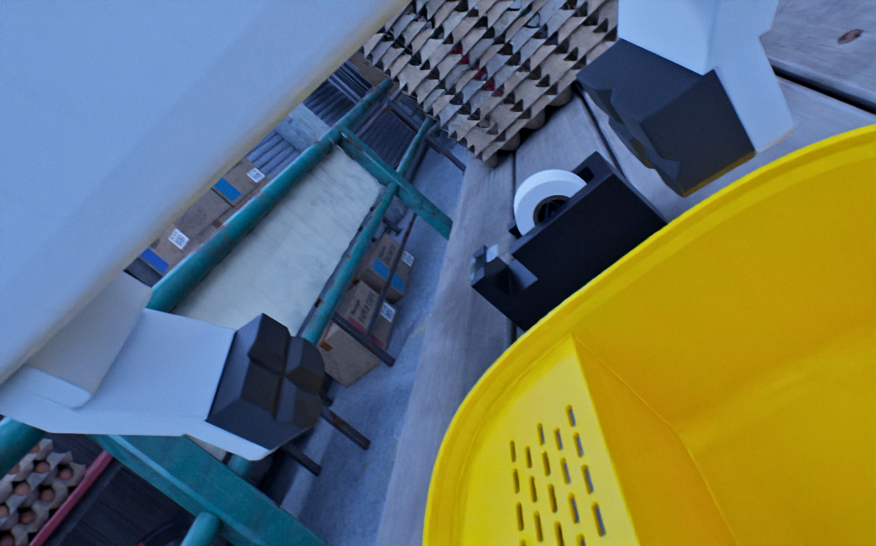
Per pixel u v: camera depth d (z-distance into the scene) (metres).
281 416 0.074
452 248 0.565
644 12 0.054
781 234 0.149
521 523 0.138
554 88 0.631
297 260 0.432
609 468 0.126
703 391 0.172
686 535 0.124
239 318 0.351
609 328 0.174
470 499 0.158
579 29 0.554
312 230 0.475
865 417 0.139
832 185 0.136
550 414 0.157
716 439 0.168
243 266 0.387
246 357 0.076
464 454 0.175
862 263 0.143
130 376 0.072
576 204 0.267
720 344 0.166
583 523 0.121
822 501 0.133
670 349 0.171
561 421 0.151
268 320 0.084
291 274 0.416
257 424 0.073
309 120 4.004
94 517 1.389
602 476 0.126
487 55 0.589
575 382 0.158
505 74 0.592
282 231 0.445
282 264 0.417
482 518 0.148
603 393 0.157
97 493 1.051
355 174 0.603
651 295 0.167
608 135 0.434
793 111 0.259
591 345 0.178
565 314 0.179
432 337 0.429
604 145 0.436
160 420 0.070
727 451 0.162
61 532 0.974
